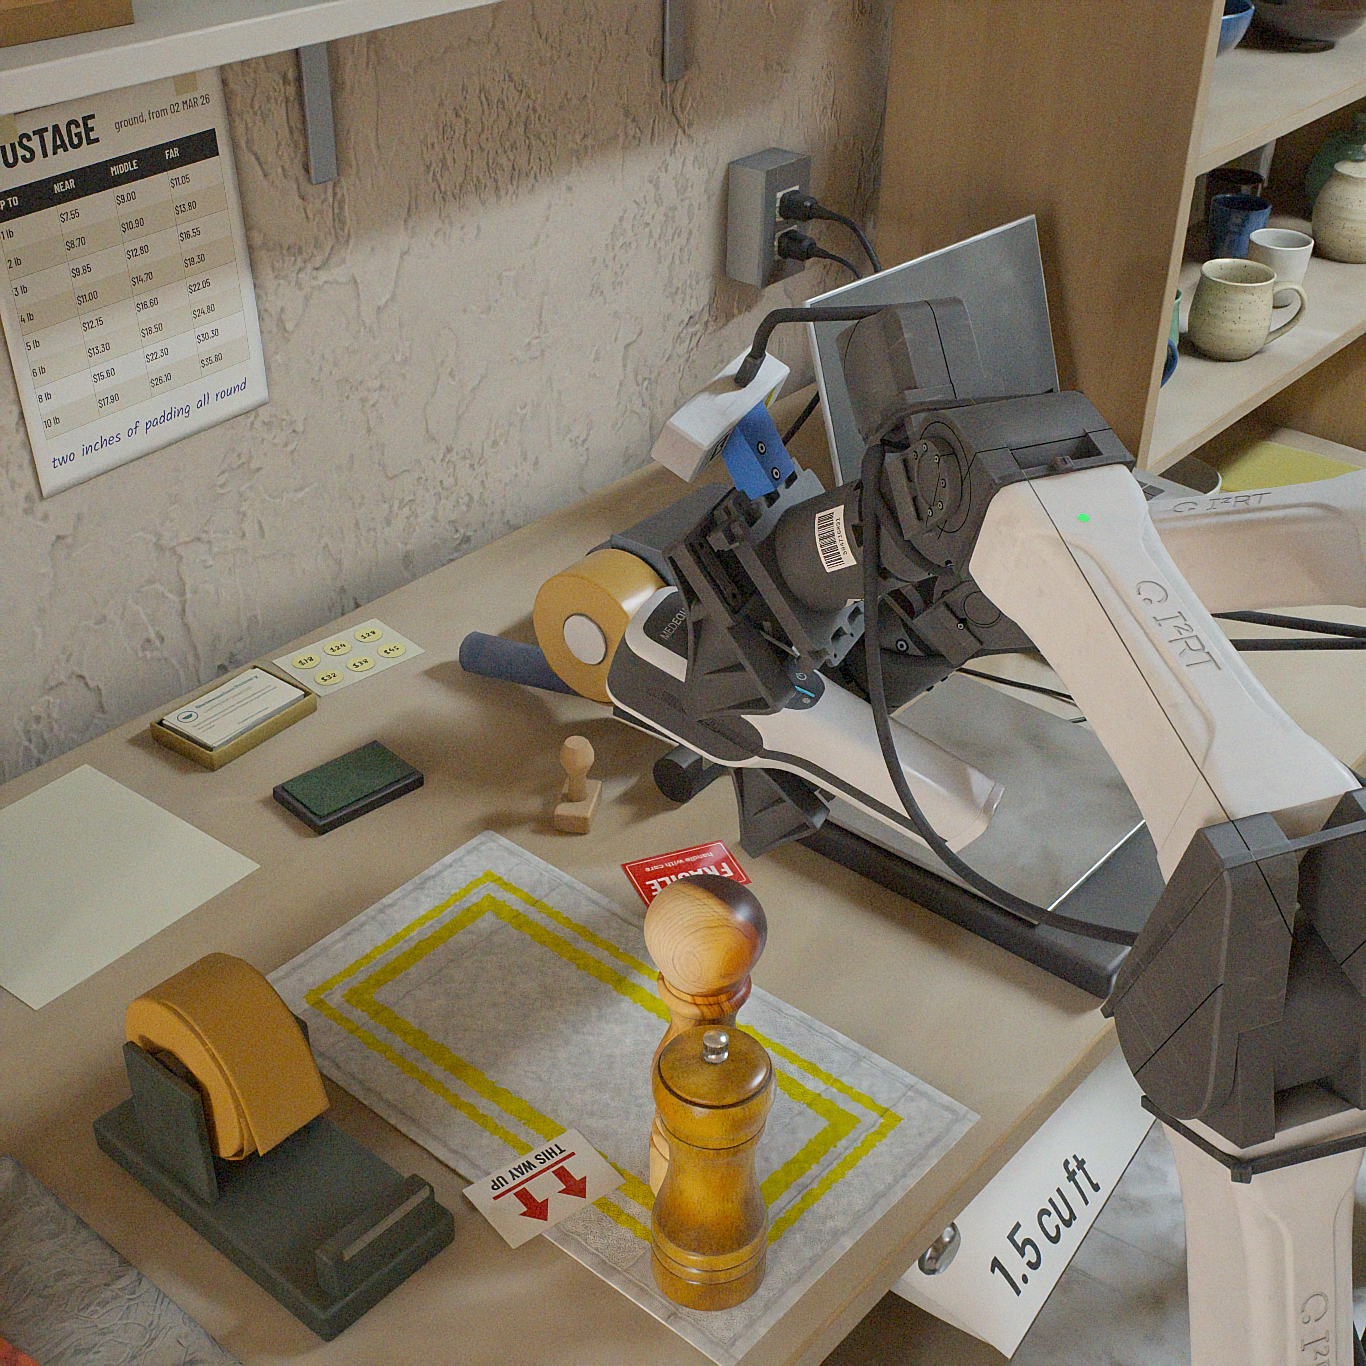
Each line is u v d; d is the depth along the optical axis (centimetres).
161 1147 96.2
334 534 149.8
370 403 147.5
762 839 113.2
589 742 135.2
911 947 116.4
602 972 113.6
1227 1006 63.5
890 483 84.7
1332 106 187.5
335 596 152.6
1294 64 196.7
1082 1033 109.9
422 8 102.1
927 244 186.9
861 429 85.6
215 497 138.7
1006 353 168.4
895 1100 104.8
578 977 113.2
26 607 129.1
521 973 113.4
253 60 126.8
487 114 145.7
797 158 172.5
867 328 84.3
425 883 120.7
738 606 89.2
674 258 170.7
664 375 176.1
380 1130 102.6
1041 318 171.4
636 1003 111.3
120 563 134.0
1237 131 174.6
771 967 114.6
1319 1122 67.2
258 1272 92.4
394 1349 90.3
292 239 135.2
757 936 88.3
